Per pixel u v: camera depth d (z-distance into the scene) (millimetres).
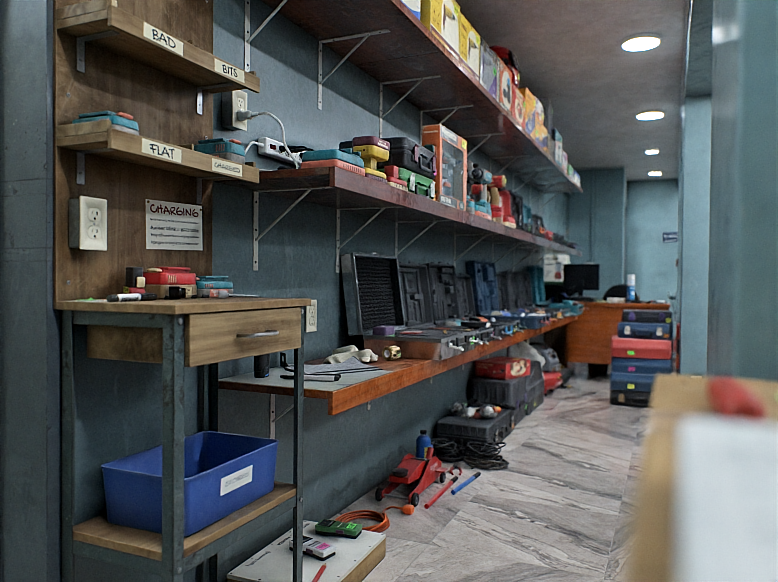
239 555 1991
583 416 4476
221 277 1754
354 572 1946
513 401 4084
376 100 2855
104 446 1508
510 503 2714
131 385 1581
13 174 1396
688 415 487
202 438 1739
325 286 2460
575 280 6293
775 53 704
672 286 9116
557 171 5179
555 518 2547
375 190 1927
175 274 1569
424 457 3154
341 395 1749
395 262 2935
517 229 3705
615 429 4091
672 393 584
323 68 2420
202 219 1790
